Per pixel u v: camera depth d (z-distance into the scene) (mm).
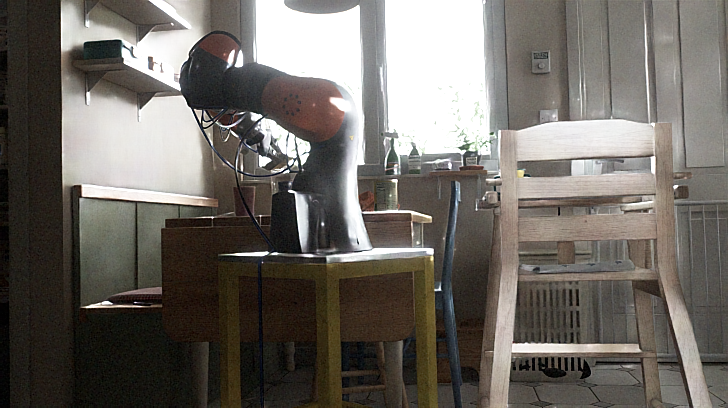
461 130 3199
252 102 1749
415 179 3368
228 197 3510
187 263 2093
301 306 2036
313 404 1877
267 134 2412
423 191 3360
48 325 2177
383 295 2000
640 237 1495
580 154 1501
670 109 3280
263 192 3482
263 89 1700
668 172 1476
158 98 2906
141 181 2727
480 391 1897
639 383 2870
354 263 1483
